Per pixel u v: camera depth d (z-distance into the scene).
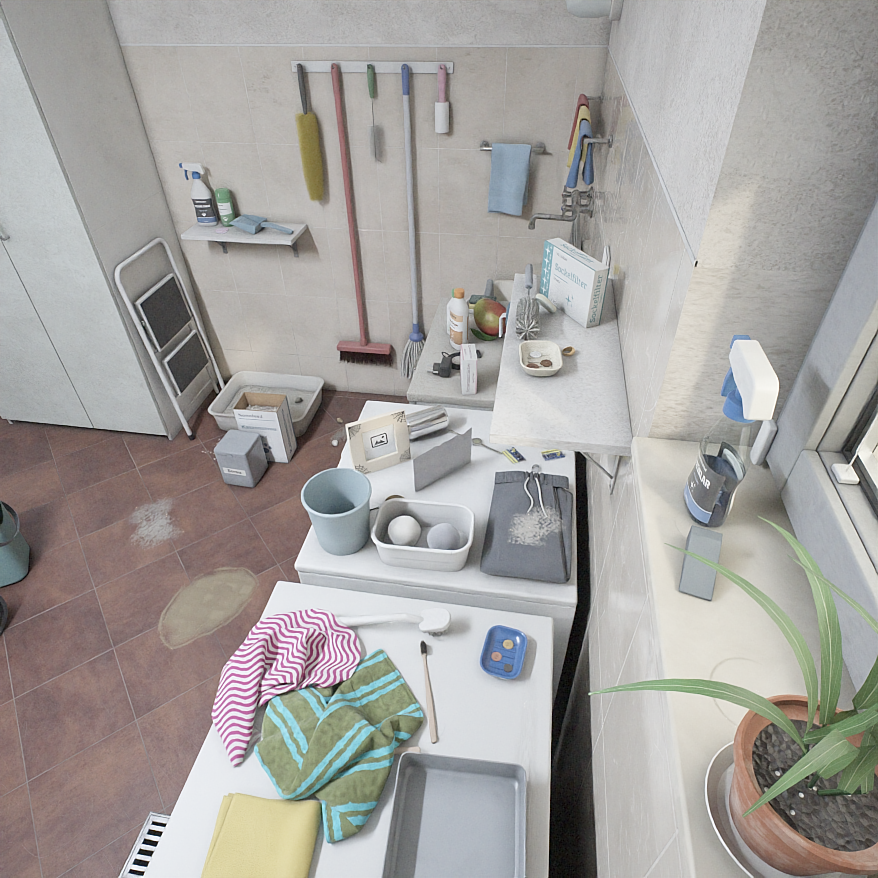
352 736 0.910
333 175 2.485
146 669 1.974
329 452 2.810
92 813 1.645
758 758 0.414
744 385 0.576
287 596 1.178
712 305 0.679
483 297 2.055
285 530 2.437
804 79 0.533
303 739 0.914
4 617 2.091
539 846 0.844
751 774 0.406
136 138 2.445
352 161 2.436
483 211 2.476
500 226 2.504
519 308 1.184
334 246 2.686
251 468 2.577
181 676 1.953
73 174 2.137
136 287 2.532
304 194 2.557
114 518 2.503
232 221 2.560
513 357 1.102
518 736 0.962
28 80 1.920
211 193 2.624
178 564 2.310
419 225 2.559
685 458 0.772
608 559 1.035
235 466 2.563
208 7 2.175
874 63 0.518
